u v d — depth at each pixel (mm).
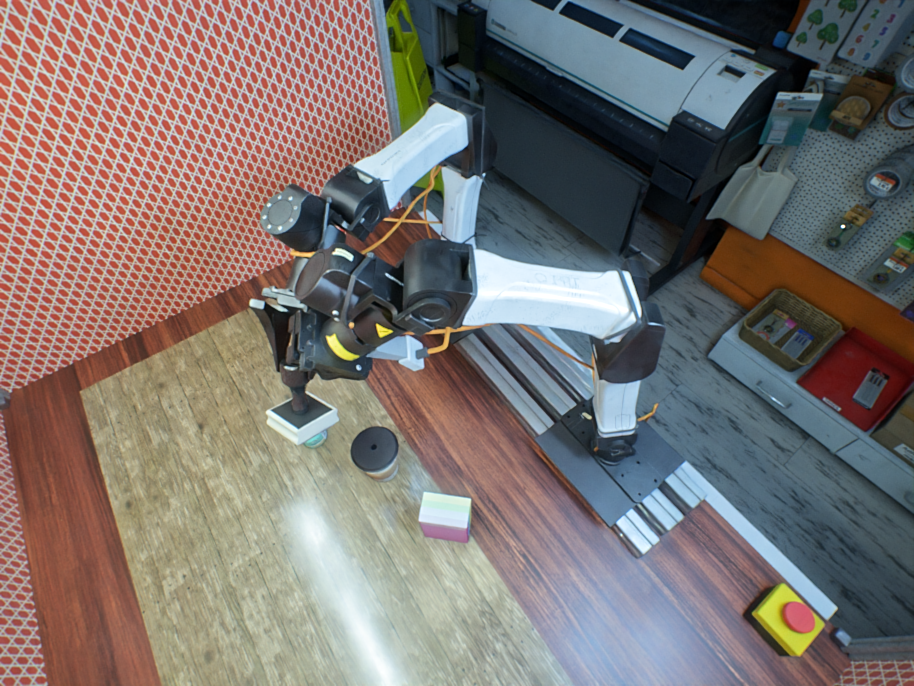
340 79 1010
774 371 1826
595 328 512
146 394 1025
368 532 853
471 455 934
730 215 1922
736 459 1835
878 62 1275
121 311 1065
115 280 1011
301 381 657
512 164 2351
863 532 1677
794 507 1730
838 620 1530
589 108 1807
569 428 902
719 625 764
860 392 1758
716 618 770
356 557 830
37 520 882
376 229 1308
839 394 1756
